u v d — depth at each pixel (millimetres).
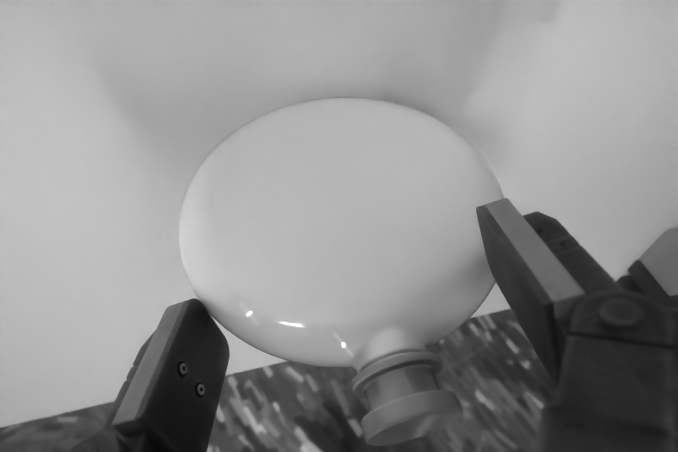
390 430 90
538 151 214
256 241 113
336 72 154
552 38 164
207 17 129
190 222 119
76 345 253
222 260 110
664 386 52
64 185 164
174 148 163
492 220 92
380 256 109
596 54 175
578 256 80
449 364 338
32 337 236
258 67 146
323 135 138
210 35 134
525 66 172
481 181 124
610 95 196
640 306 61
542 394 323
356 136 137
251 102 155
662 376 53
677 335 61
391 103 148
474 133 194
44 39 124
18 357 248
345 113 145
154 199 180
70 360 264
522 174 226
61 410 316
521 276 78
